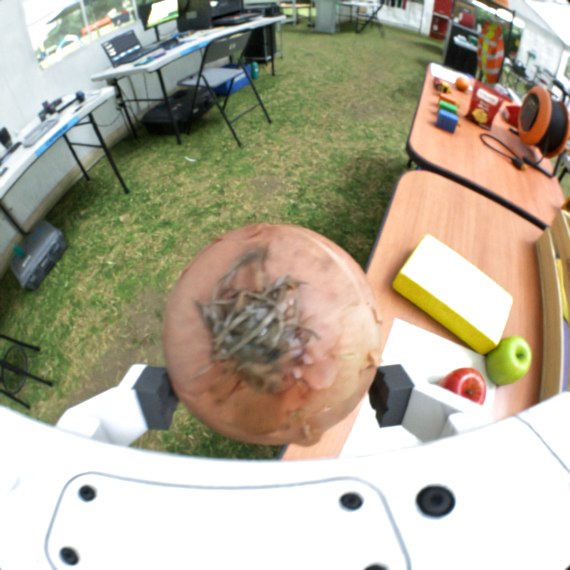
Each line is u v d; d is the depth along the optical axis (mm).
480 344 370
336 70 2665
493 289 385
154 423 84
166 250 1432
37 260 1280
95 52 1326
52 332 1211
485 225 517
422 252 422
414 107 2210
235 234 85
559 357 314
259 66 2786
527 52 3249
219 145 1878
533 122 568
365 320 77
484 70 1777
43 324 1234
